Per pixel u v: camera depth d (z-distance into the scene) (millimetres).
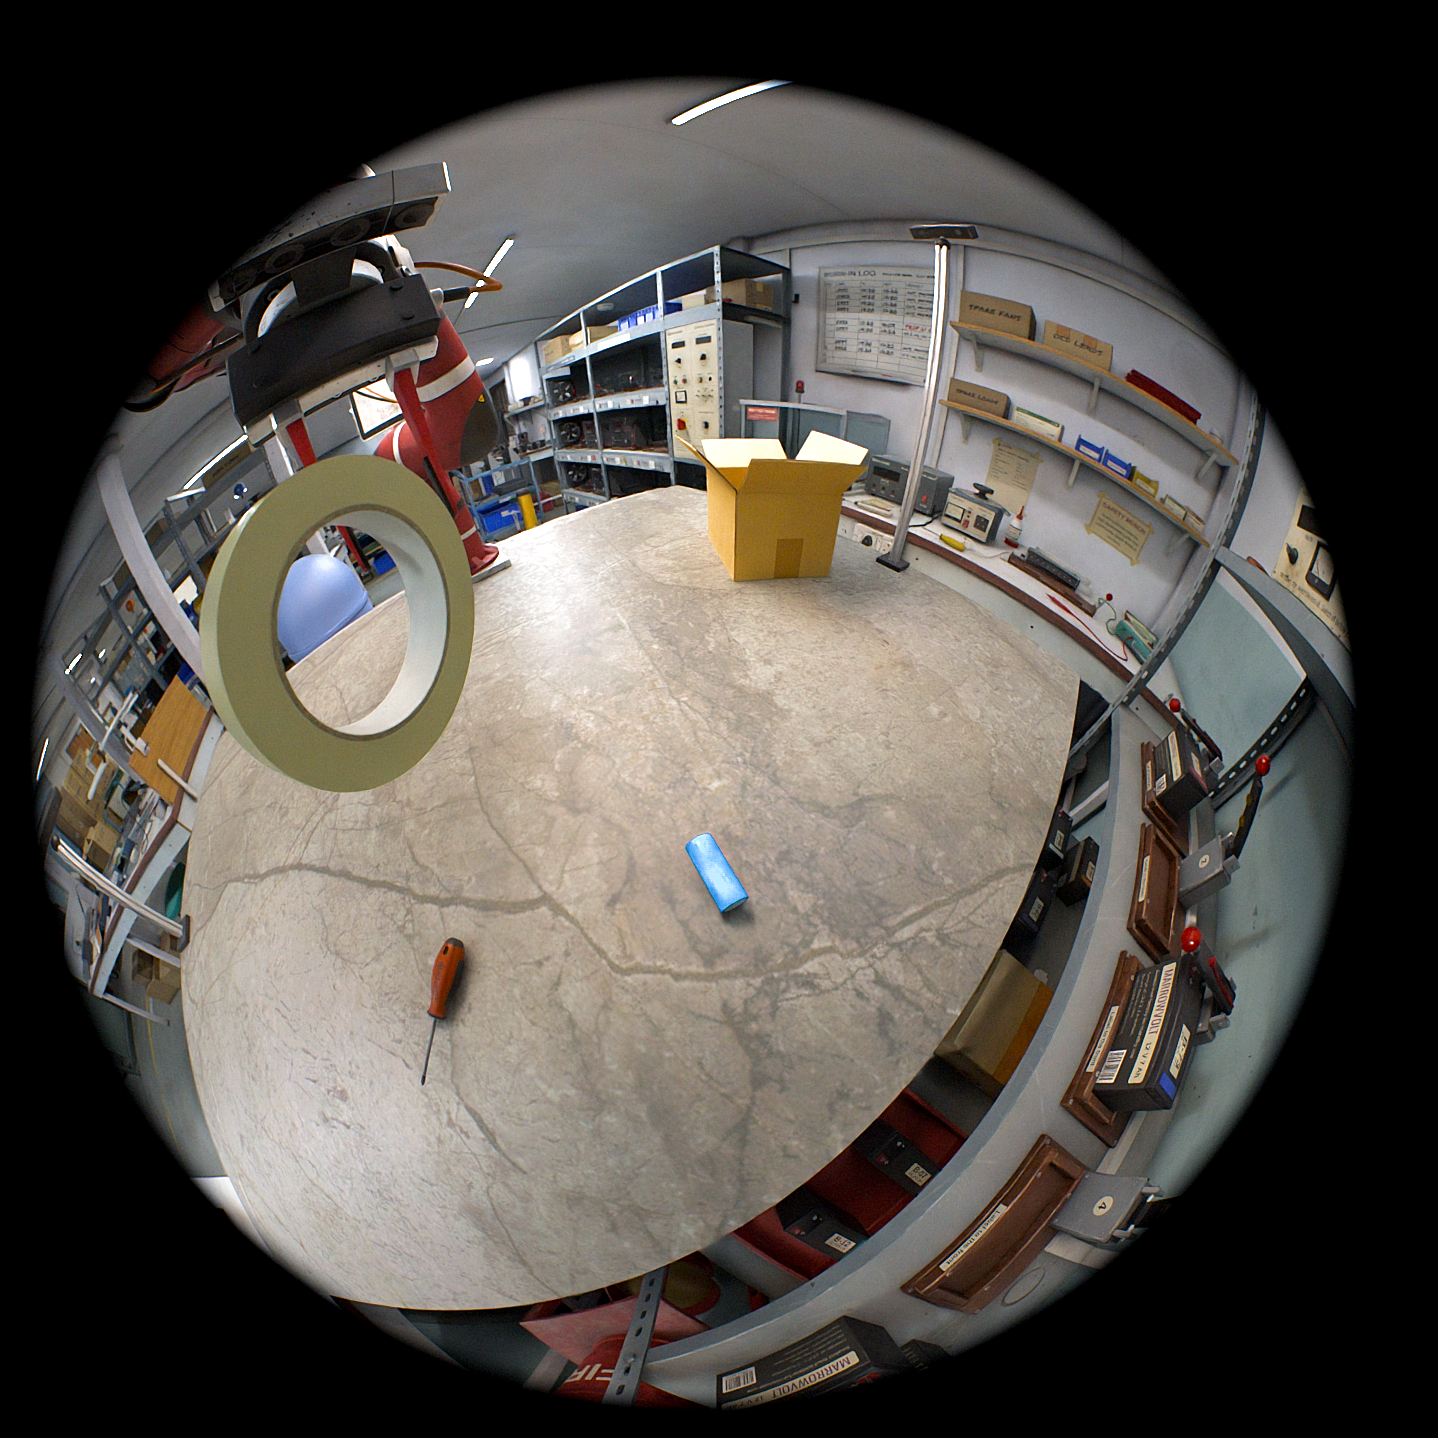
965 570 878
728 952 266
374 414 379
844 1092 185
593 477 2640
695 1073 206
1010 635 526
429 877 304
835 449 508
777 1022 228
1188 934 96
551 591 635
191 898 215
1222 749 257
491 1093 184
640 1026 230
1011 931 514
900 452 1273
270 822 333
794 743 391
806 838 323
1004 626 544
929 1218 91
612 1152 162
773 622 532
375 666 546
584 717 428
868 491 1210
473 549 693
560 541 809
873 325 864
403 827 339
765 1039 220
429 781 378
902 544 631
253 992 174
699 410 1403
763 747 390
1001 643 508
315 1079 142
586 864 316
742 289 902
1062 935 510
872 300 757
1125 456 453
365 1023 201
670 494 1020
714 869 285
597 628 542
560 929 279
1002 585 793
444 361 272
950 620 545
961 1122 329
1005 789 335
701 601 576
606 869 313
